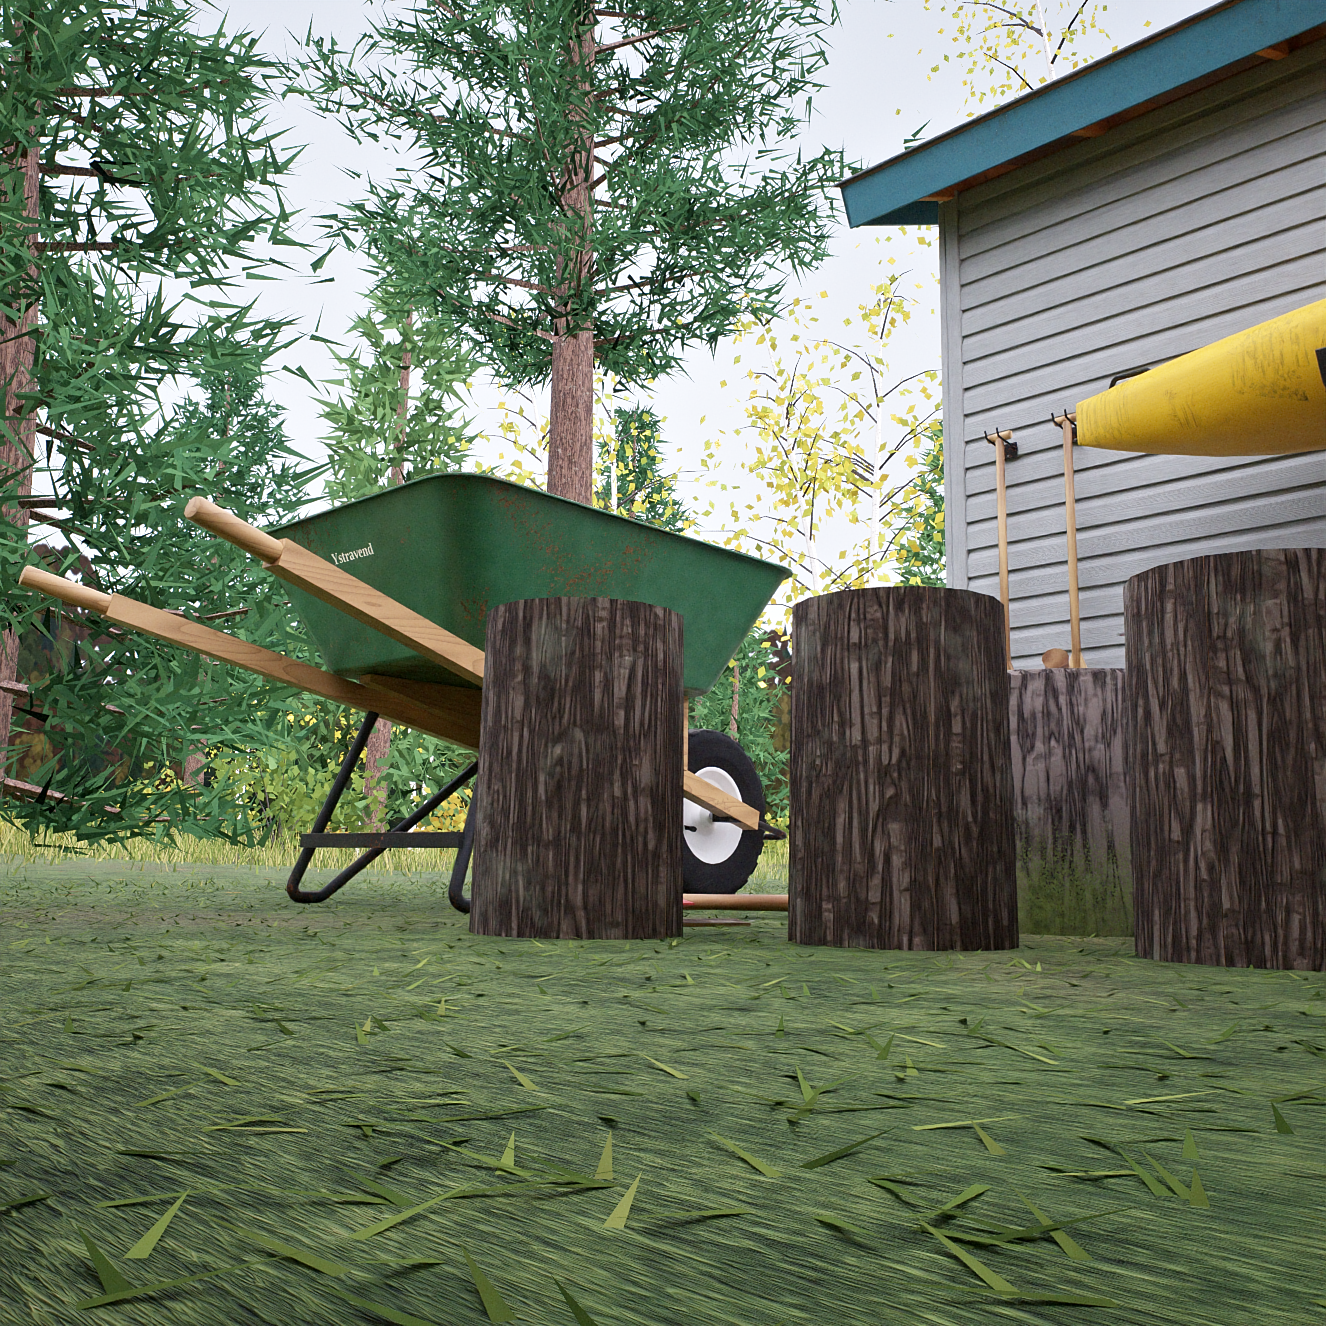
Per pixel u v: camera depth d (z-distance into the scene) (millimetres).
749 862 2689
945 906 1176
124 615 2025
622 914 1262
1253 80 3837
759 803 2736
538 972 847
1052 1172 302
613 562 2103
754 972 881
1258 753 1043
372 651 2114
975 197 4530
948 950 1169
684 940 1263
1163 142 4026
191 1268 219
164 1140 319
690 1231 247
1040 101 4016
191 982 732
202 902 2041
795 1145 327
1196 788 1073
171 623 2071
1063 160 4285
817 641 1273
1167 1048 527
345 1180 282
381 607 1792
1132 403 3400
